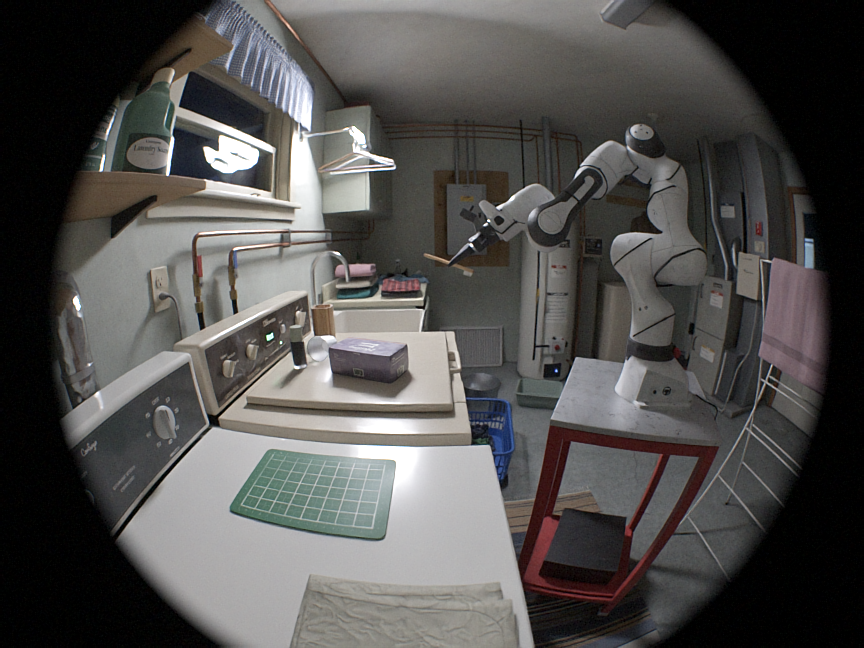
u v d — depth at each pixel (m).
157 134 0.344
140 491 0.280
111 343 0.425
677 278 0.561
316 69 1.458
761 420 1.576
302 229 1.642
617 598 0.616
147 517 0.251
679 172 0.590
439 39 1.302
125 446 0.278
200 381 0.566
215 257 0.885
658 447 0.526
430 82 1.908
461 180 2.951
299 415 0.640
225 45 0.367
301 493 0.410
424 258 3.153
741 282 1.739
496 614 0.218
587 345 3.055
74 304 0.251
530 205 0.783
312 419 0.628
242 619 0.167
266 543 0.302
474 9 0.980
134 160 0.308
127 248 0.470
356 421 0.631
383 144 2.338
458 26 1.157
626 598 0.731
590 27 0.954
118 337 0.452
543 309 2.718
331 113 1.762
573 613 0.746
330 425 0.611
